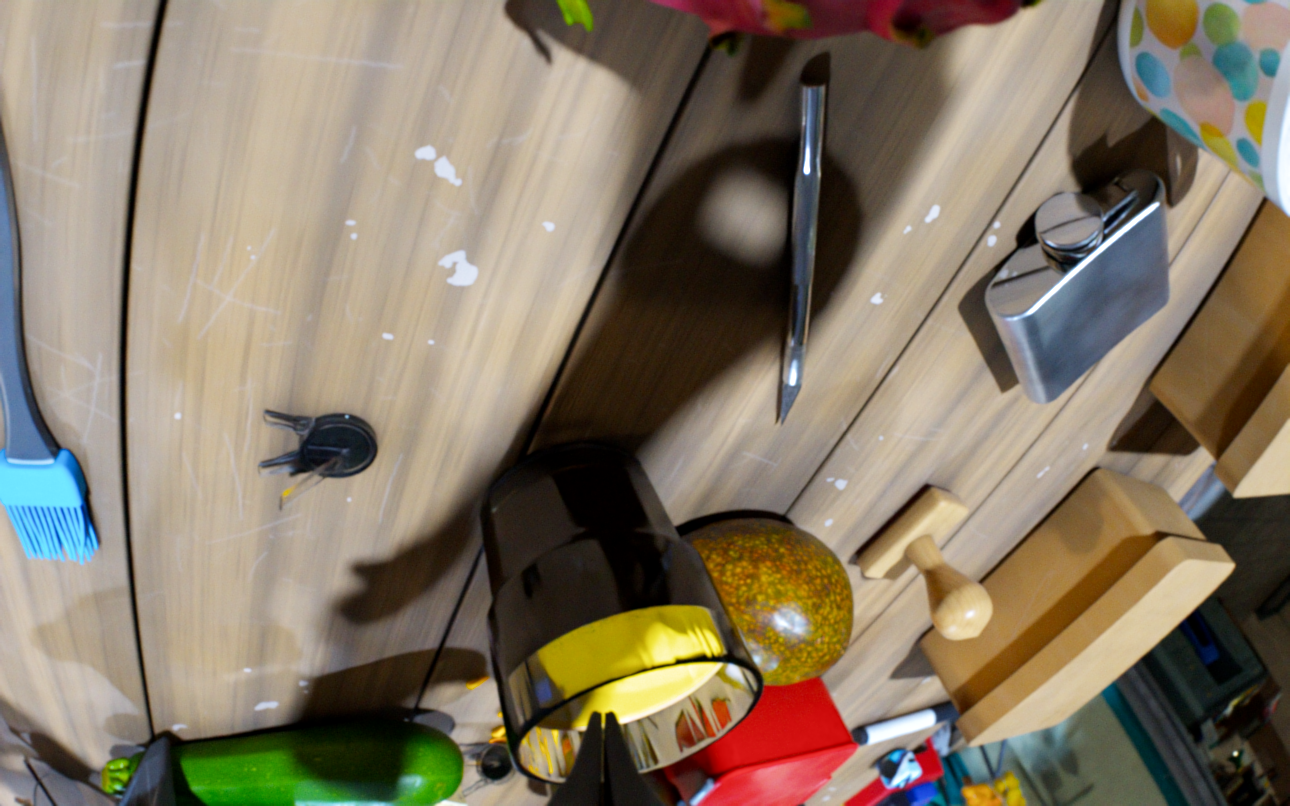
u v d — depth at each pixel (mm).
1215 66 183
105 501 239
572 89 199
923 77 227
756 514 360
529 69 192
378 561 302
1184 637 3397
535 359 258
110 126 163
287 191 193
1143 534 408
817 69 215
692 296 260
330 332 226
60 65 146
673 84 206
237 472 250
